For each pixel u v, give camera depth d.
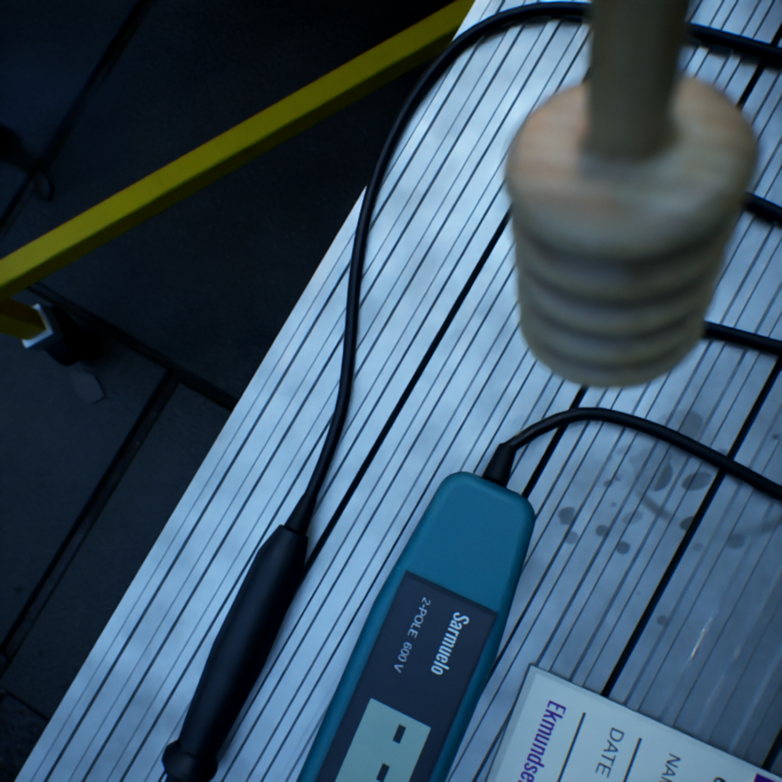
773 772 0.230
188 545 0.258
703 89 0.053
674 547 0.242
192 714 0.232
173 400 0.784
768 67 0.262
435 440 0.255
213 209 0.810
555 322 0.066
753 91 0.261
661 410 0.249
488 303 0.258
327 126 0.811
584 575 0.243
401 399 0.265
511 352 0.256
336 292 0.265
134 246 0.813
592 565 0.243
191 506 0.259
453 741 0.213
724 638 0.237
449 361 0.257
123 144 0.831
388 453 0.256
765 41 0.263
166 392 0.791
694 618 0.239
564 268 0.055
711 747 0.230
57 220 0.826
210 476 0.260
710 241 0.053
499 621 0.217
